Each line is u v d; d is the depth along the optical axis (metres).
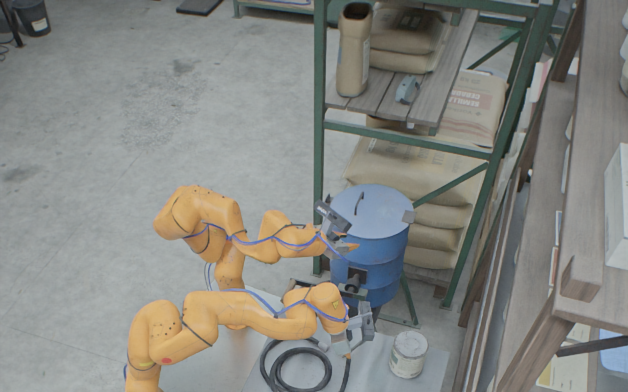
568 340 1.088
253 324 1.286
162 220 1.452
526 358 0.872
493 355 1.603
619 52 1.109
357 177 2.417
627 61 0.983
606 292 0.740
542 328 0.803
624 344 0.769
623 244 0.729
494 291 1.596
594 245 0.790
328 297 1.288
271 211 1.362
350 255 1.994
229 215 1.398
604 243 0.792
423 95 2.139
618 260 0.753
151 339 1.273
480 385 1.547
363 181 2.422
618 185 0.792
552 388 1.025
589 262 0.717
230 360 1.912
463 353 2.383
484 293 1.760
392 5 2.278
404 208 1.955
